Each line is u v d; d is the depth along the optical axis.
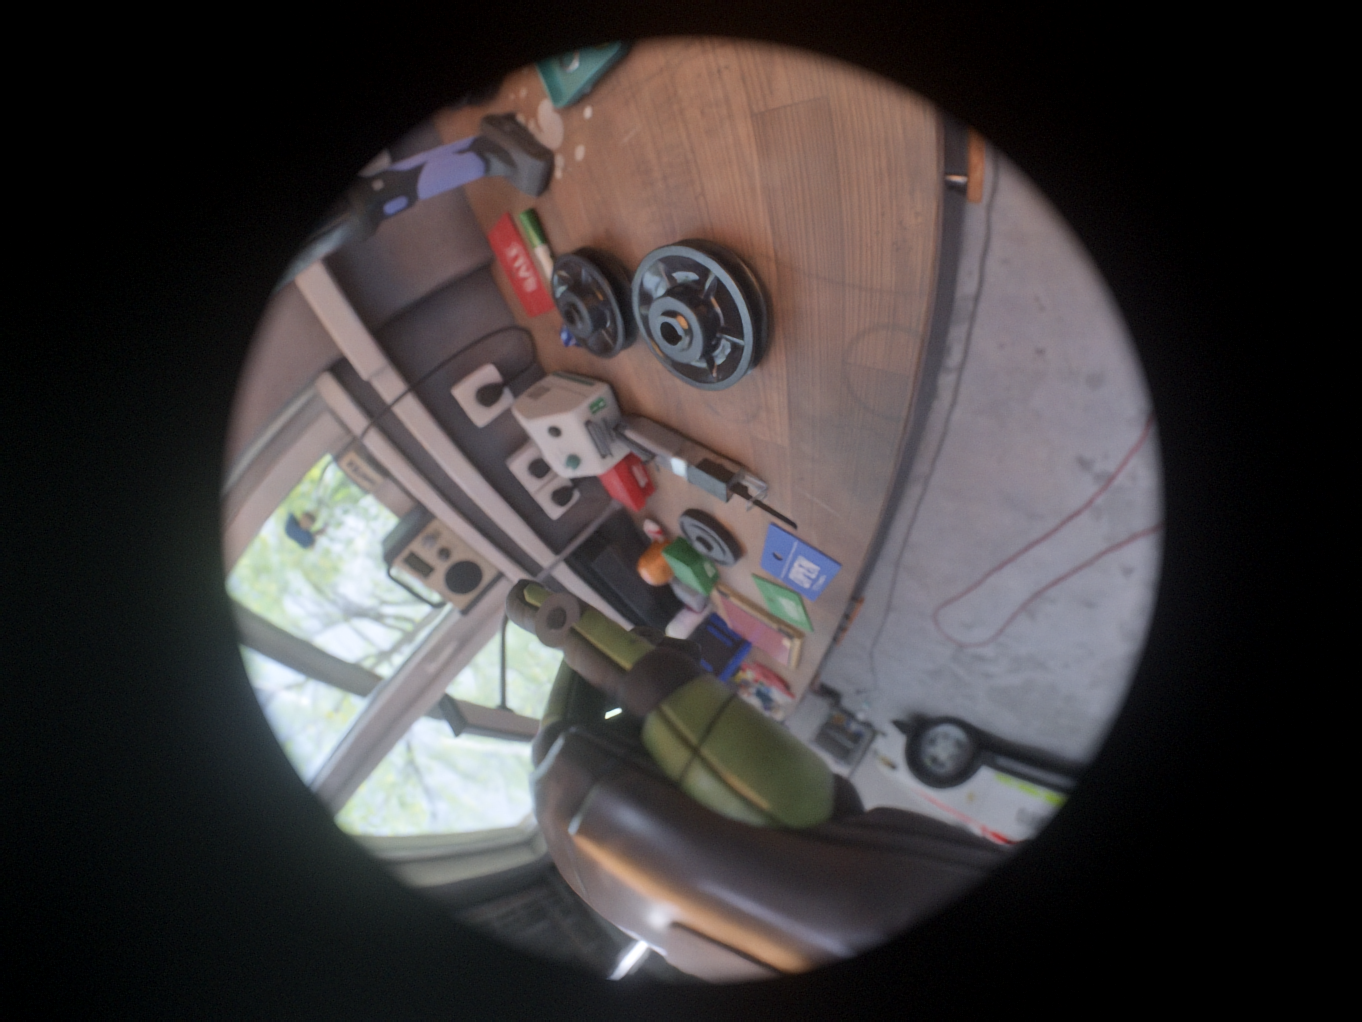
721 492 0.367
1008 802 1.417
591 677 0.072
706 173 0.146
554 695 0.073
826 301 0.171
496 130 0.147
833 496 0.299
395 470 0.408
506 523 0.587
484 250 0.353
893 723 2.845
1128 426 0.438
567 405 0.410
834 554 0.366
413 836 0.884
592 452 0.455
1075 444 0.609
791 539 0.405
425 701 0.717
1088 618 0.825
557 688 0.076
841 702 4.873
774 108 0.094
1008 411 0.740
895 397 0.186
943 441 0.996
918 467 1.153
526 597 0.090
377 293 0.271
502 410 0.509
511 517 0.592
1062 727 1.251
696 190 0.159
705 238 0.186
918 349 0.153
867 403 0.205
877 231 0.120
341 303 0.217
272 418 0.220
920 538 1.392
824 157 0.104
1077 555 0.770
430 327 0.386
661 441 0.398
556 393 0.443
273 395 0.210
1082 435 0.577
